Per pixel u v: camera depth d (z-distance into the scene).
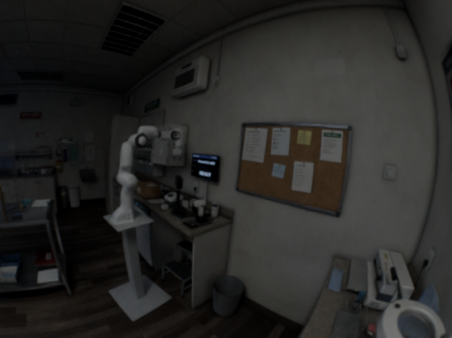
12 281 0.606
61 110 2.818
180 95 2.001
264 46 1.262
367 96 0.795
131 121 2.966
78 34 1.209
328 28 0.856
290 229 1.242
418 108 0.549
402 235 0.673
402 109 0.637
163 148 1.958
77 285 1.263
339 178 0.978
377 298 0.452
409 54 0.483
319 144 1.057
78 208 3.291
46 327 0.573
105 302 1.208
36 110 2.285
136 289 1.365
